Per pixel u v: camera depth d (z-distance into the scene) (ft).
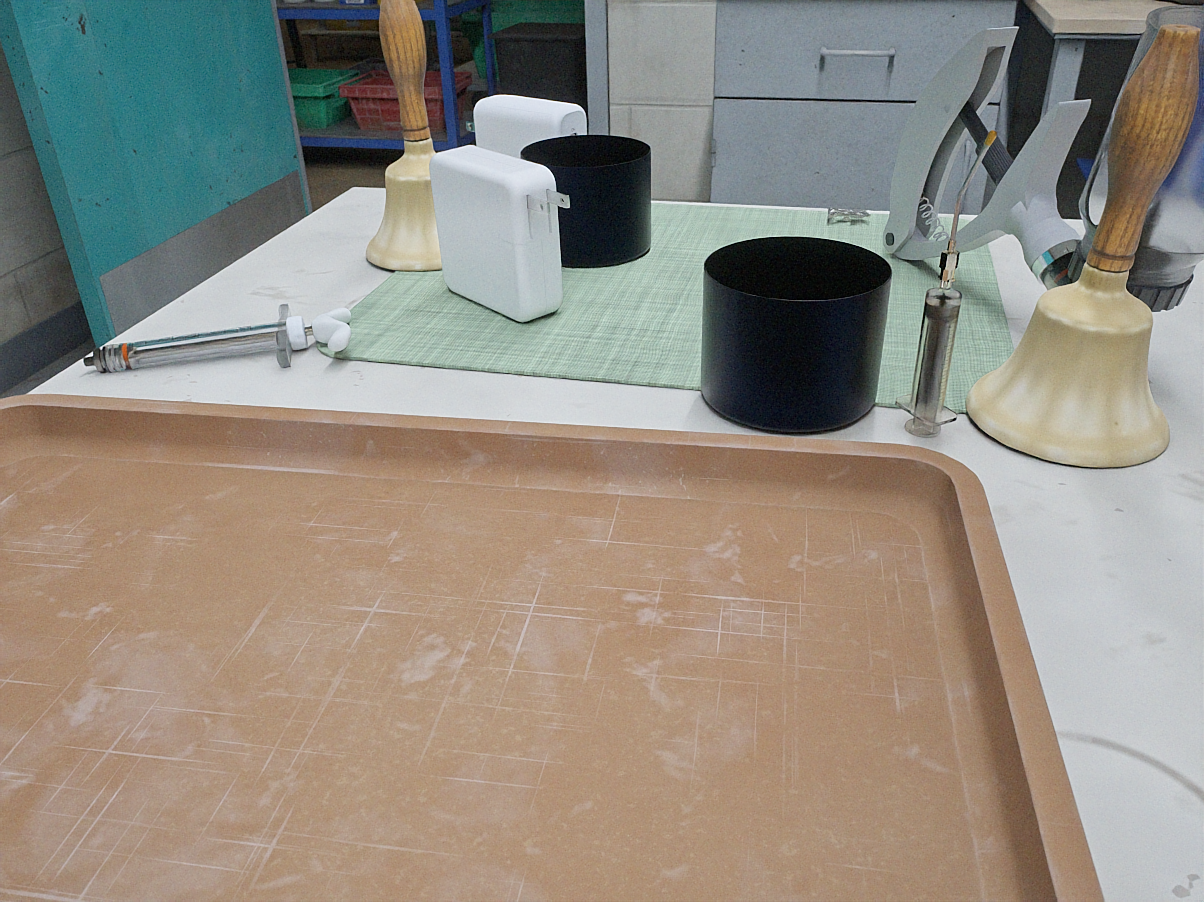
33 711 0.975
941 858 0.808
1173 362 1.593
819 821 0.842
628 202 1.955
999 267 1.973
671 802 0.863
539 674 1.002
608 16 7.549
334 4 11.031
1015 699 0.872
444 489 1.303
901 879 0.793
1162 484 1.290
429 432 1.322
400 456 1.340
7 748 0.934
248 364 1.670
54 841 0.843
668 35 7.518
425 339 1.721
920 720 0.937
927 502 1.219
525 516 1.245
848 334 1.341
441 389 1.573
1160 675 0.994
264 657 1.034
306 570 1.160
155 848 0.835
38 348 7.340
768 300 1.317
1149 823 0.844
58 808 0.873
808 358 1.346
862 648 1.024
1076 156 7.290
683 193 8.100
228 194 7.785
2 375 7.045
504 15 12.514
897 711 0.948
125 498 1.303
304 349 1.716
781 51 6.004
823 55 5.863
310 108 11.818
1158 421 1.365
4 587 1.146
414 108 1.950
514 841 0.832
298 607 1.102
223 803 0.873
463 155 1.746
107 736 0.944
